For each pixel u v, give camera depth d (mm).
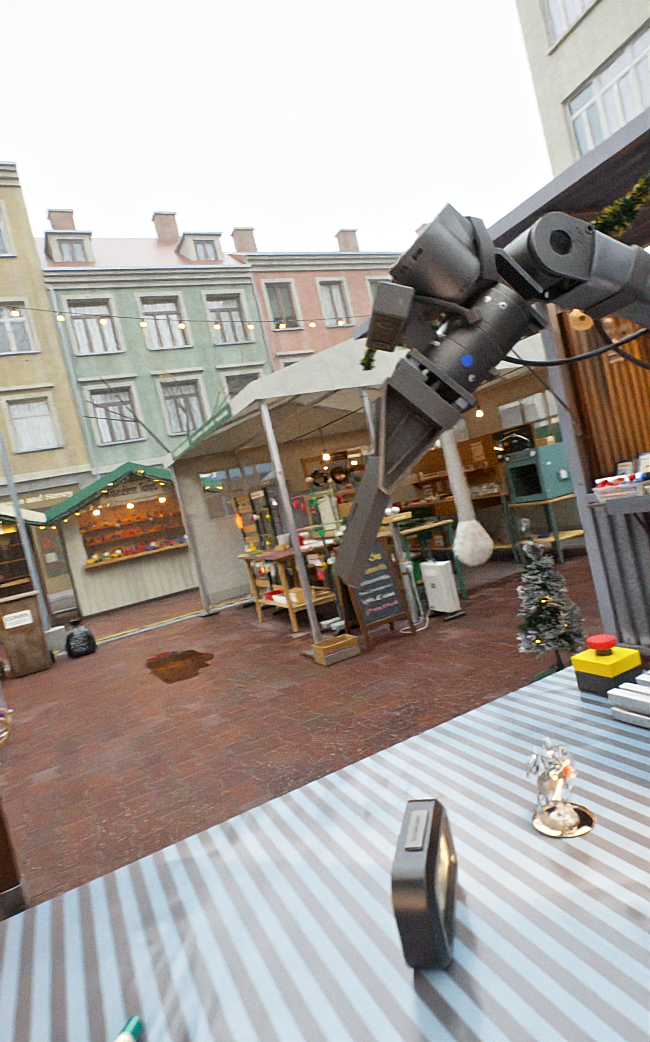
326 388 4768
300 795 759
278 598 6120
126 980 504
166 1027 447
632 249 531
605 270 522
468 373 499
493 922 480
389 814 671
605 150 1514
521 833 586
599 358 3481
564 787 649
